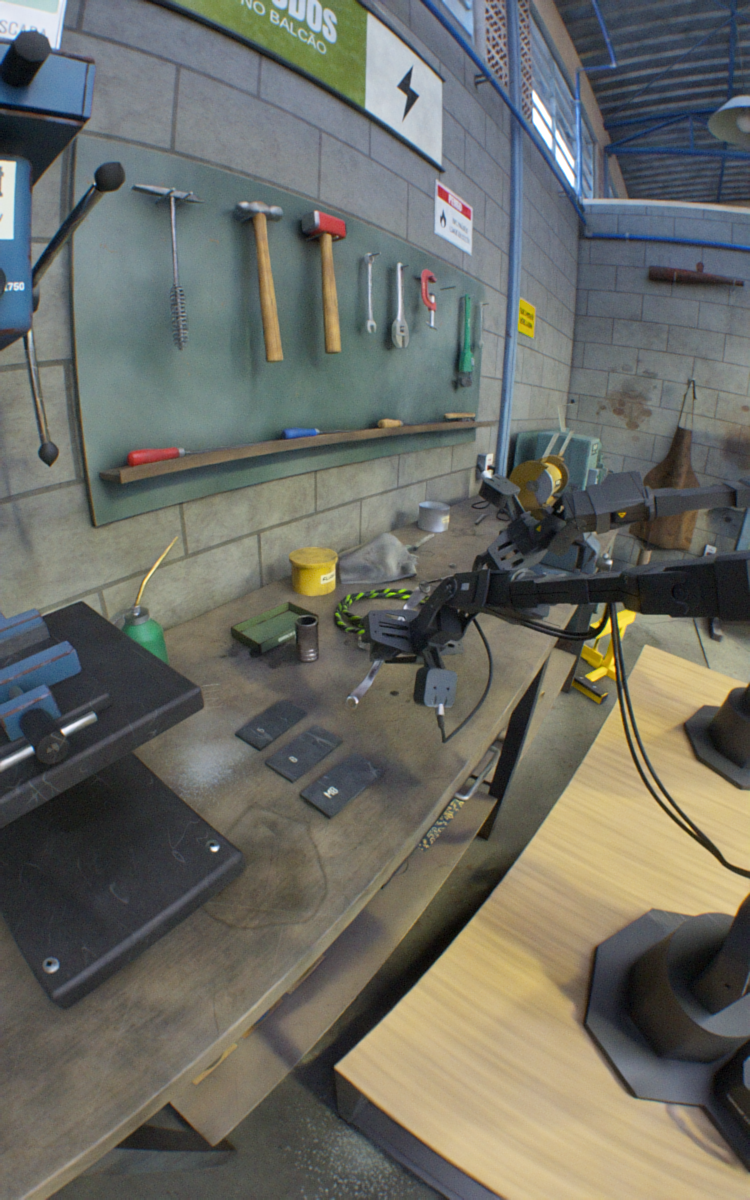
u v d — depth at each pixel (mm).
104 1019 266
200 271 696
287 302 878
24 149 163
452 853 1117
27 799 228
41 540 654
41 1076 205
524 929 380
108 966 294
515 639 875
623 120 2506
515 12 1096
